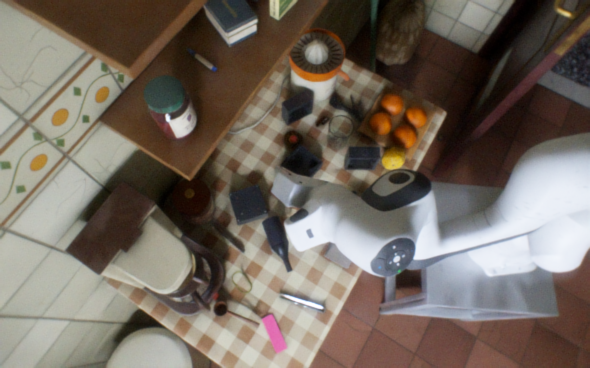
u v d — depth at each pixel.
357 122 1.249
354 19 2.048
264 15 0.813
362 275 1.820
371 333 1.729
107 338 1.313
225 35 0.746
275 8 0.785
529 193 0.590
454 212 1.293
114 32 0.418
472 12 2.101
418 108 1.221
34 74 0.551
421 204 0.606
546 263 0.893
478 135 1.571
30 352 0.926
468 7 2.090
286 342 1.010
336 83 1.300
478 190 1.323
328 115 1.256
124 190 0.811
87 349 1.211
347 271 1.080
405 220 0.587
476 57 2.290
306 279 1.069
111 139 0.782
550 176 0.565
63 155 0.685
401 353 1.702
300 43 1.170
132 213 0.794
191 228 1.112
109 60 0.410
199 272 0.904
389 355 1.698
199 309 0.996
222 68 0.762
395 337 1.725
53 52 0.560
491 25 2.101
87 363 1.271
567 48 1.086
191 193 0.999
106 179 0.838
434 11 2.226
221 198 1.147
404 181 0.621
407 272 1.830
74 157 0.713
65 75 0.600
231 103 0.734
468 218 0.682
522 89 1.277
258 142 1.215
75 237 0.774
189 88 0.744
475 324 1.752
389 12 2.027
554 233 0.871
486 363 1.695
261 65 0.767
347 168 1.183
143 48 0.411
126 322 1.399
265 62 0.770
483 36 2.181
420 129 1.230
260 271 1.074
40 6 0.428
